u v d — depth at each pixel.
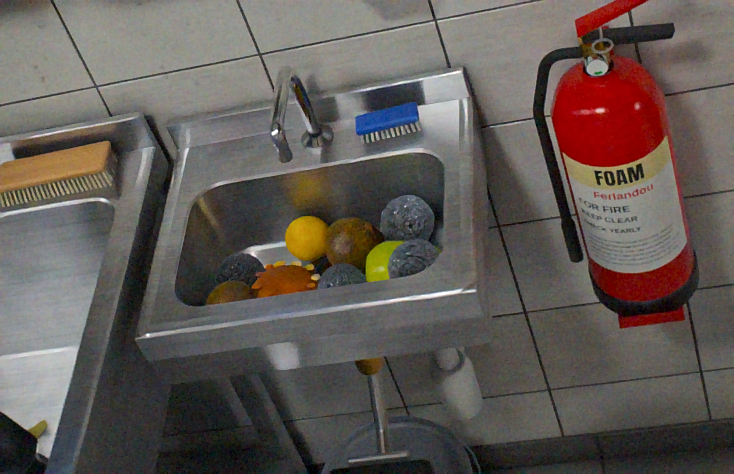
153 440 1.813
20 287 1.973
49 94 1.898
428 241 1.795
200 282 1.784
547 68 1.655
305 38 1.794
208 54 1.826
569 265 2.021
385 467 1.815
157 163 1.892
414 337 1.604
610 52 1.757
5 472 1.760
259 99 1.869
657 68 1.772
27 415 1.957
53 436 1.909
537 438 2.294
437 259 1.598
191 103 1.885
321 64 1.819
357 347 1.626
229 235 1.872
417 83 1.804
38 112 1.922
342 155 1.799
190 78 1.856
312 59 1.815
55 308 1.992
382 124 1.784
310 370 2.234
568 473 2.305
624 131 1.629
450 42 1.776
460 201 1.660
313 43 1.800
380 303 1.570
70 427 1.532
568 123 1.659
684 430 2.234
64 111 1.917
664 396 2.193
